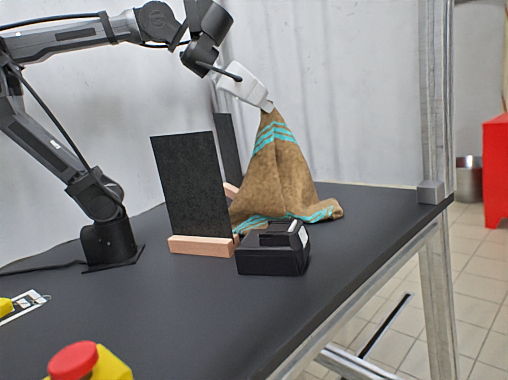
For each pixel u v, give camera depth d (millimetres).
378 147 892
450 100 747
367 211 772
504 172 2047
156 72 1048
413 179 861
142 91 1034
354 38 864
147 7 643
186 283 616
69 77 901
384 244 629
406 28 781
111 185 731
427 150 768
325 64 931
